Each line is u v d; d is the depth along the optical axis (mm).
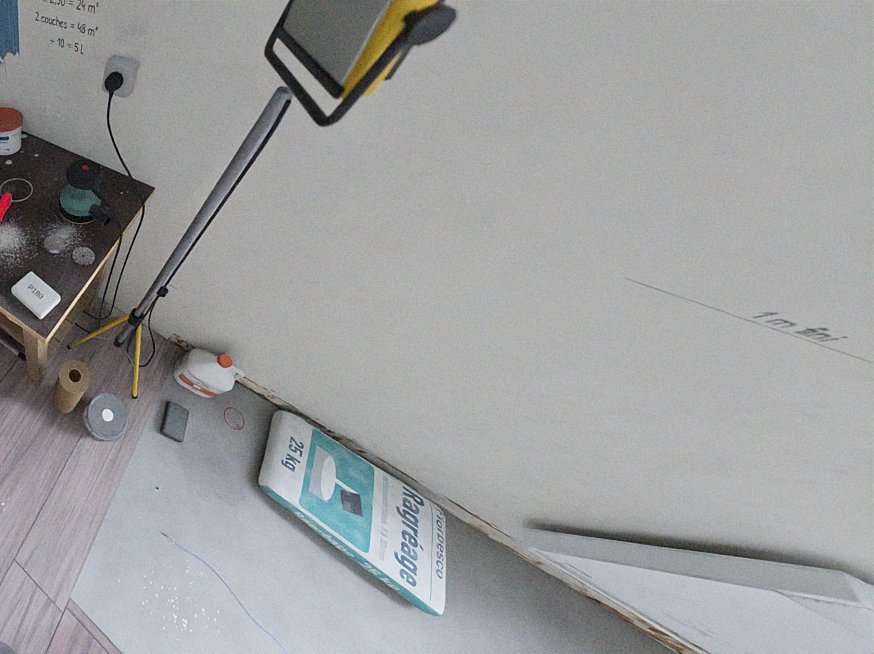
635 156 410
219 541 1022
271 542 1020
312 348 957
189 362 1214
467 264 591
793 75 324
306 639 894
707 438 548
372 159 574
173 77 688
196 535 1031
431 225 585
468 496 968
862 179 337
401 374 830
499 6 398
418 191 565
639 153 406
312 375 1033
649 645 890
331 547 1013
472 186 519
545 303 560
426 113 496
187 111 718
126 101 793
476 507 978
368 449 1106
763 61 328
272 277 875
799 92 327
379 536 950
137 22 660
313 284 813
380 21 274
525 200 493
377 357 840
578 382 607
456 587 956
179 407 1229
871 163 329
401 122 520
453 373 744
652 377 539
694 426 548
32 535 1021
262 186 727
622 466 657
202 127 721
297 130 614
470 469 897
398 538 950
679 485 618
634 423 596
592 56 383
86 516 1050
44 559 986
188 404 1276
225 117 678
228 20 568
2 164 974
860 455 459
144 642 891
